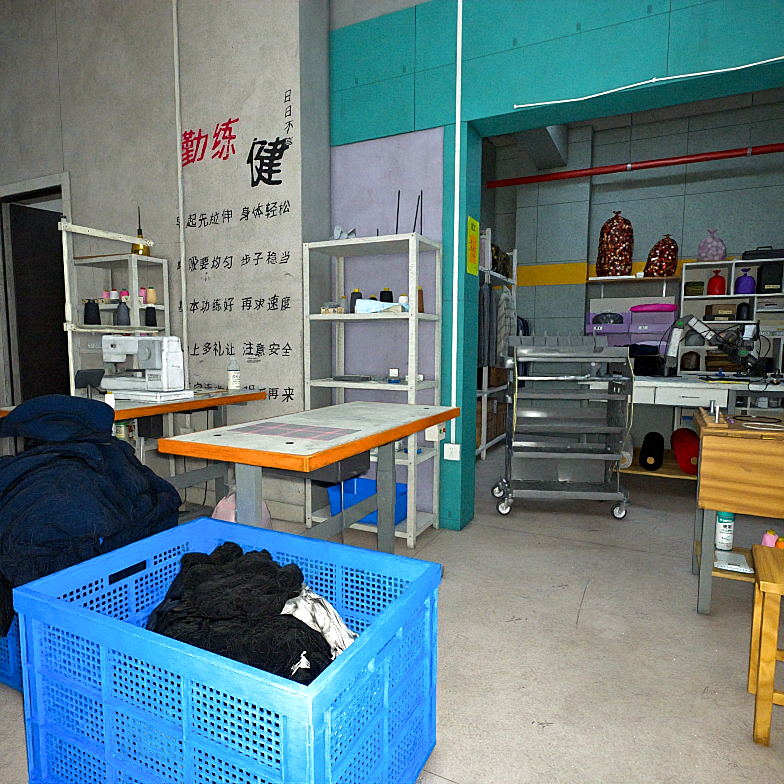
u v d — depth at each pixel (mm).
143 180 3482
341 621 1256
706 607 2090
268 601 1141
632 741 1430
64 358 4701
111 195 3629
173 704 1020
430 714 1383
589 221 5764
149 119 3412
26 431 1593
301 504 3131
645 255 5639
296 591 1370
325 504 3317
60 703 1189
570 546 2793
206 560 1320
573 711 1546
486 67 2728
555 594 2261
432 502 3083
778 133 5054
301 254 2985
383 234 3078
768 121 5080
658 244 5383
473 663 1774
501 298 4772
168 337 2560
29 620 1217
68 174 3795
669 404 3550
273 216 3046
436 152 2896
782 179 5070
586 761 1362
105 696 1104
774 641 1385
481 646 1873
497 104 2719
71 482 1518
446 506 3033
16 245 4363
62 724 1193
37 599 1167
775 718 1520
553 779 1305
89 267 3792
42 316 4543
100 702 1123
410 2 2886
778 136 5056
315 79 3016
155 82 3362
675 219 5489
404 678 1219
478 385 4926
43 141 3901
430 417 2130
